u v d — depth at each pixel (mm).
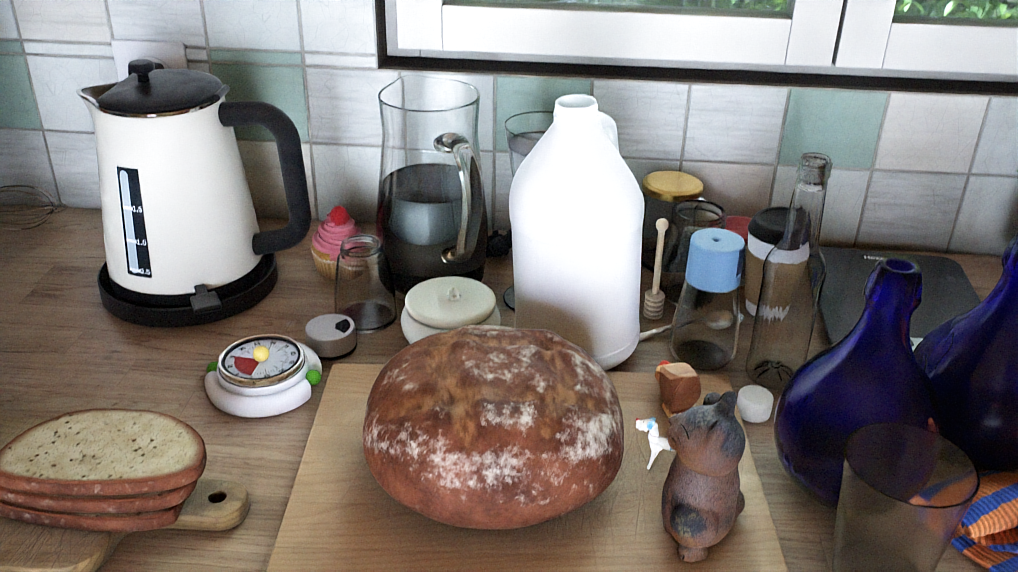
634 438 772
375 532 675
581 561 655
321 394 847
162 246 906
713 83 1038
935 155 1058
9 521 682
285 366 834
